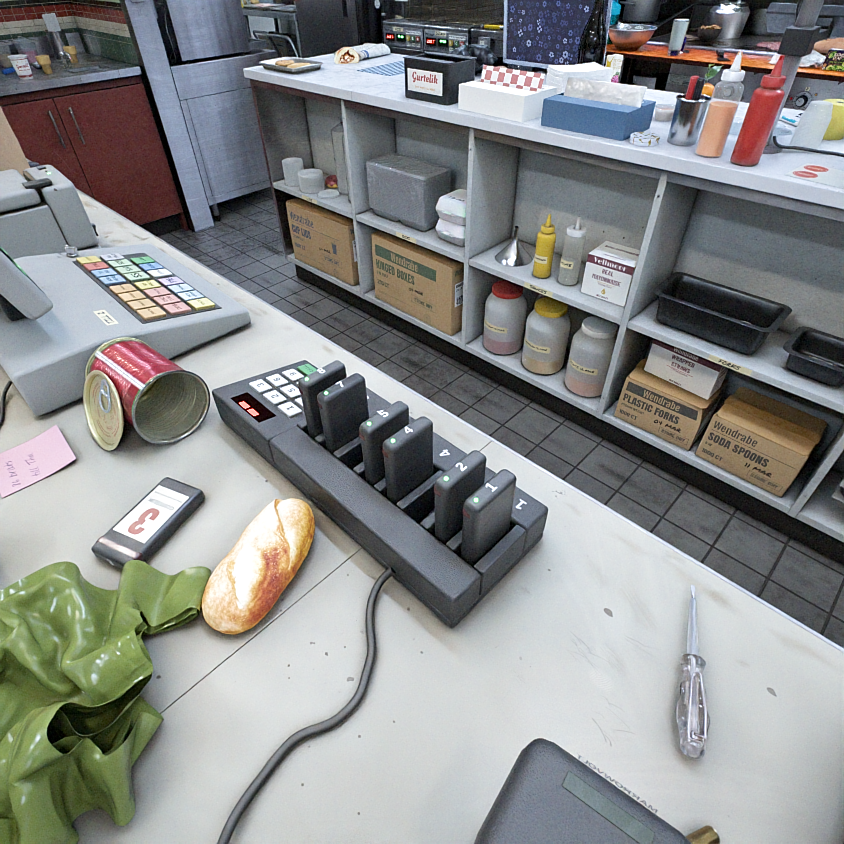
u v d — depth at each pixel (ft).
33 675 1.328
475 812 1.167
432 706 1.329
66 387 2.158
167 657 1.431
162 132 9.829
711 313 4.655
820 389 4.371
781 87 3.941
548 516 1.758
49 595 1.431
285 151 8.249
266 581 1.478
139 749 1.234
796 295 4.794
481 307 6.910
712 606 1.514
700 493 5.681
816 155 4.099
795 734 1.270
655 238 4.707
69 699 1.343
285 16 14.768
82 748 1.112
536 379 6.469
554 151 4.850
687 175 4.184
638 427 5.811
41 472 1.935
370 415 1.898
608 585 1.568
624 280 5.240
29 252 2.980
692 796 1.182
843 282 4.503
